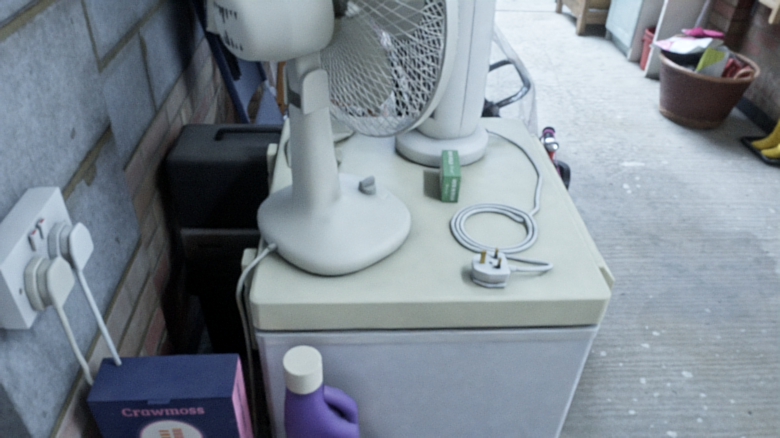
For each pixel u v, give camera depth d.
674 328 1.967
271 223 0.896
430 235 0.946
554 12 4.855
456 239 0.939
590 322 0.871
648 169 2.818
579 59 3.987
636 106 3.401
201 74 1.895
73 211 0.796
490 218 0.989
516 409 0.994
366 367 0.910
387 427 1.006
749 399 1.735
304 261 0.847
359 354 0.891
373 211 0.911
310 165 0.821
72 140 0.792
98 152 0.880
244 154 1.411
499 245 0.930
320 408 0.825
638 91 3.580
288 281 0.848
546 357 0.917
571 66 3.875
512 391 0.964
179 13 1.647
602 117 3.265
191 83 1.776
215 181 1.422
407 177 1.085
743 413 1.694
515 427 1.025
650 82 3.704
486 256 0.862
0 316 0.603
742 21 3.327
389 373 0.921
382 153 1.154
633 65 3.935
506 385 0.954
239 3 0.635
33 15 0.693
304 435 0.841
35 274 0.609
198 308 1.849
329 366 0.904
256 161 1.401
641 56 3.967
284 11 0.648
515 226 0.973
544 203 1.030
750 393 1.753
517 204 1.025
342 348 0.881
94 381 0.786
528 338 0.886
